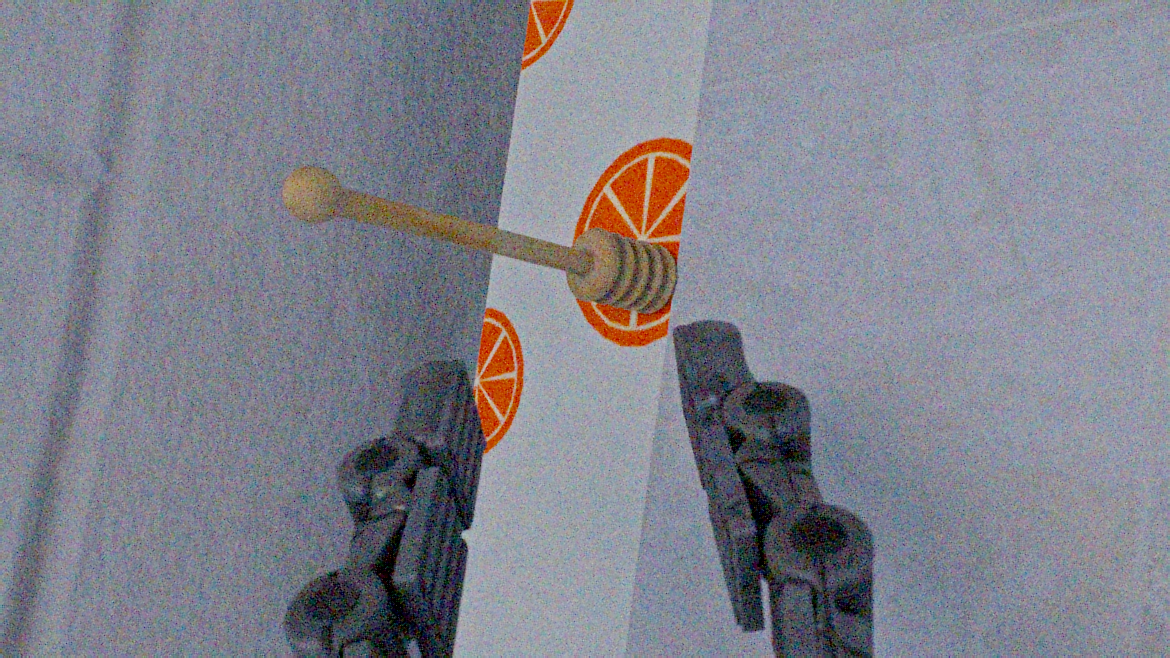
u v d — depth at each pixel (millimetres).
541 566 275
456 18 399
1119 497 162
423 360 397
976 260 188
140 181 315
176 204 324
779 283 224
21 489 296
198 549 336
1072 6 181
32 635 301
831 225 216
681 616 232
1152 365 161
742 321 231
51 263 298
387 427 387
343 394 372
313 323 362
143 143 315
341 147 366
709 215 245
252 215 343
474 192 411
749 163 237
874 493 197
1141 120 169
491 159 416
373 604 126
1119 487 162
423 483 148
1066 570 167
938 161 198
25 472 297
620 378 262
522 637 277
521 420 293
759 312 228
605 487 260
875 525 196
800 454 149
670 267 249
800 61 230
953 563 182
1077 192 175
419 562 133
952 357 189
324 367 366
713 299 239
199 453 334
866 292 206
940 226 195
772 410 148
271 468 353
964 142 194
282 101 348
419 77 388
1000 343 182
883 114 210
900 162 205
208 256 332
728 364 163
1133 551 159
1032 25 187
